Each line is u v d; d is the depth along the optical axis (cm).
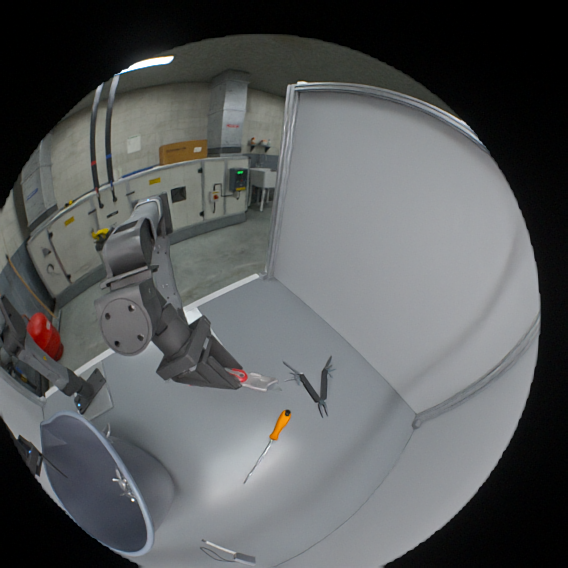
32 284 81.6
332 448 39.5
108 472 21.9
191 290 174.6
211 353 28.8
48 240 81.7
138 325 14.2
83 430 18.7
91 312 143.6
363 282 48.2
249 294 74.5
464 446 11.2
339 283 55.9
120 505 14.4
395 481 24.5
